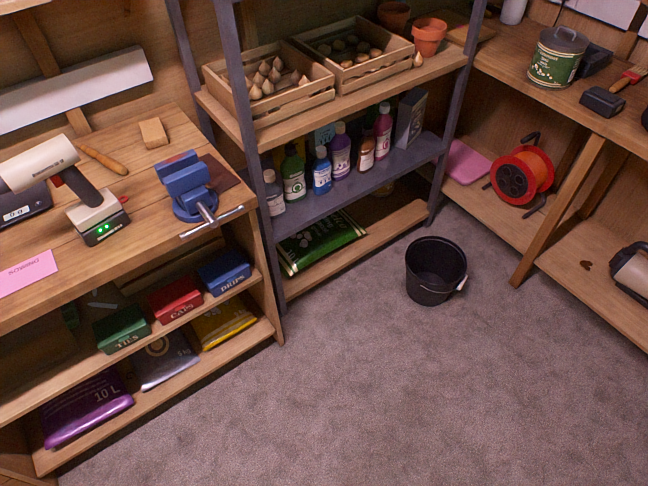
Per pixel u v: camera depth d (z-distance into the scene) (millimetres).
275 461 1459
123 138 1201
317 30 1403
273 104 1133
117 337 1144
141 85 1268
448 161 2101
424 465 1441
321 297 1893
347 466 1445
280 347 1740
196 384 1643
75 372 1141
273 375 1663
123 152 1159
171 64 1282
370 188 1598
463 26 1591
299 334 1777
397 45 1357
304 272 1836
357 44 1486
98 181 1083
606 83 1354
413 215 2042
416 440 1495
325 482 1414
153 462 1460
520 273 1825
